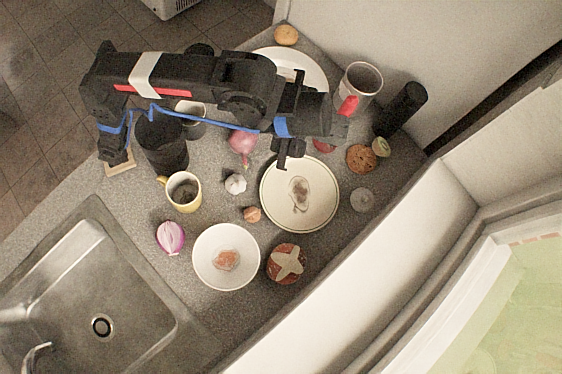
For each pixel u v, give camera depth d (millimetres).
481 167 715
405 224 762
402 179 979
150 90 464
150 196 888
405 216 767
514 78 766
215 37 2093
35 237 818
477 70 662
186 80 441
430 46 729
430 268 742
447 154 789
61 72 1925
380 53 882
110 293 967
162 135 876
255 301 851
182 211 860
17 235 810
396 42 808
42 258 805
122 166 882
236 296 850
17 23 1993
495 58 600
